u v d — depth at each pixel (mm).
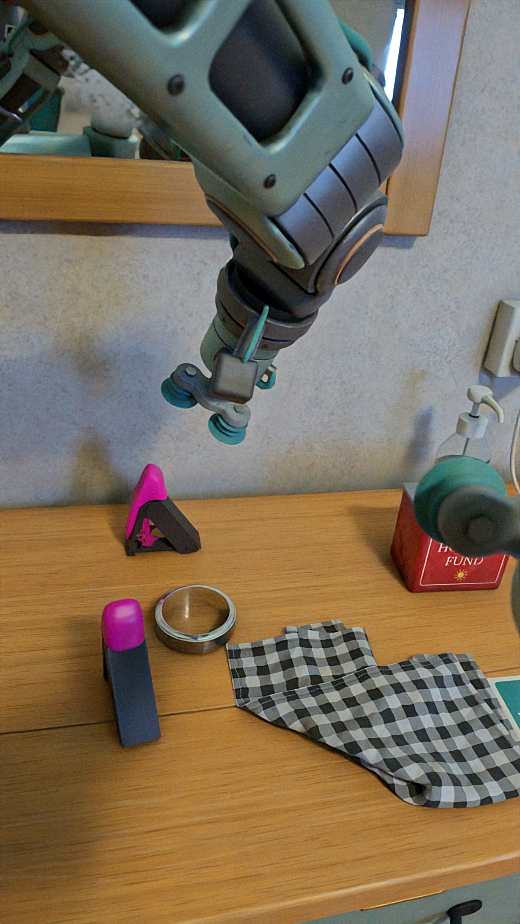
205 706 477
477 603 607
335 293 665
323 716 458
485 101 596
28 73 498
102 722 459
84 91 512
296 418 732
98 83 511
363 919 445
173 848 381
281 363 692
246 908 353
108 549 638
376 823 405
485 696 502
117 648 432
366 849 389
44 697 472
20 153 526
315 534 689
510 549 193
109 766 426
